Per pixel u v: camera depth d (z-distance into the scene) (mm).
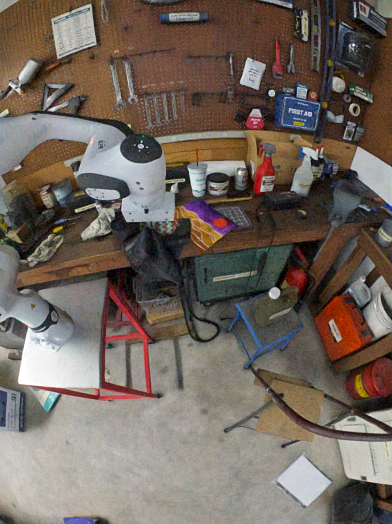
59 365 548
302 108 817
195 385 1241
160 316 1474
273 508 619
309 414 675
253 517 592
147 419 1092
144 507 665
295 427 649
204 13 387
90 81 621
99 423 1050
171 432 1037
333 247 999
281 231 799
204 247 769
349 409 513
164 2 315
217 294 1395
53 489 625
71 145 885
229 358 1351
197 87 775
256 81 732
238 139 1062
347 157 1172
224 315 1572
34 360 551
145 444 978
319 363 1250
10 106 527
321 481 680
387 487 363
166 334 1454
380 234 734
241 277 1270
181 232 773
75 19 275
